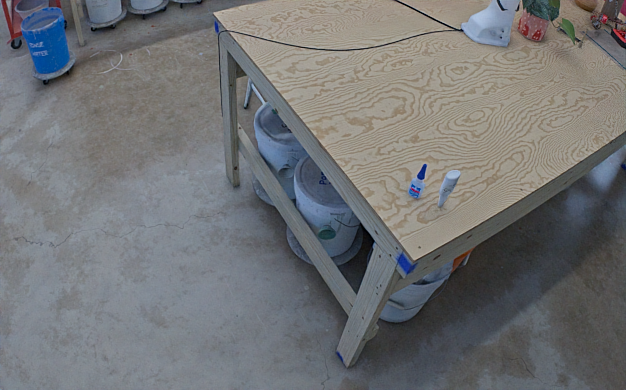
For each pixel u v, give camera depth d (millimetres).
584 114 1511
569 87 1614
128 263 2012
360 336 1538
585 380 1756
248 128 2613
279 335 1865
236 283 2002
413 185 1159
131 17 3350
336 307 1966
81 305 1851
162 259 2043
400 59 1584
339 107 1388
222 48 1757
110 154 2419
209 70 2935
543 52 1762
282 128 1965
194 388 1684
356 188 1198
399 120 1373
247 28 1640
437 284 1678
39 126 2525
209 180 2355
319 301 1978
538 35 1787
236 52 1634
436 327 1928
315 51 1569
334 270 1698
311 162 1854
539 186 1252
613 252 2239
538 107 1497
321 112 1367
